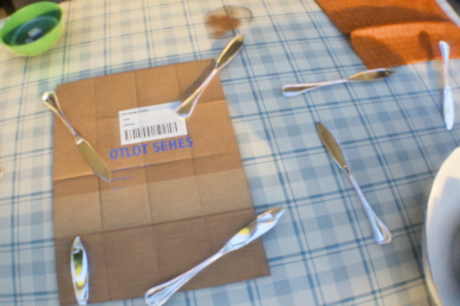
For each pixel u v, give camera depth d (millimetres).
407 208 403
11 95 488
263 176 425
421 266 370
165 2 572
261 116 464
